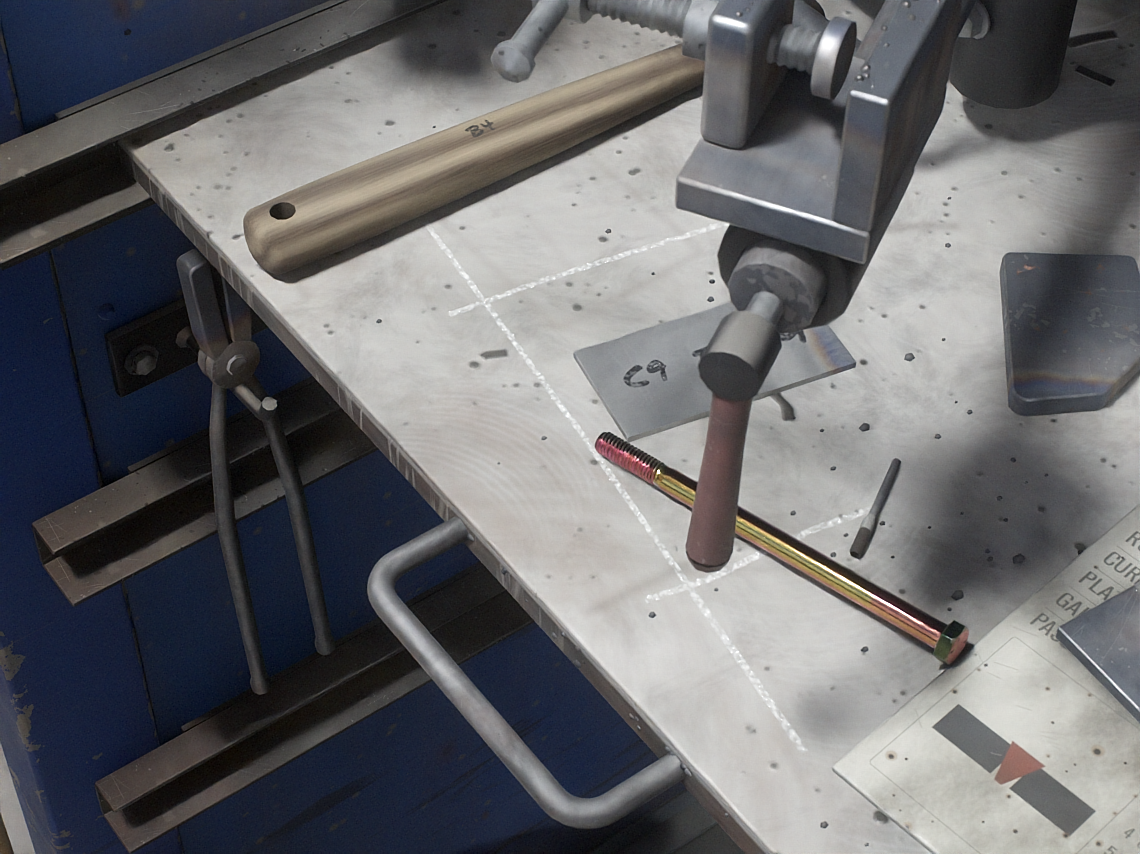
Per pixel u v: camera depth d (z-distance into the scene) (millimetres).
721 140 621
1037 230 915
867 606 767
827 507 811
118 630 1181
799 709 749
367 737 1415
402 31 1001
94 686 1199
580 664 776
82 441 1072
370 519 1268
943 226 916
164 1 939
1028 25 897
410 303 881
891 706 750
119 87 953
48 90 931
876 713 748
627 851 1752
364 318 875
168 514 1130
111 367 1049
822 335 867
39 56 917
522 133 921
